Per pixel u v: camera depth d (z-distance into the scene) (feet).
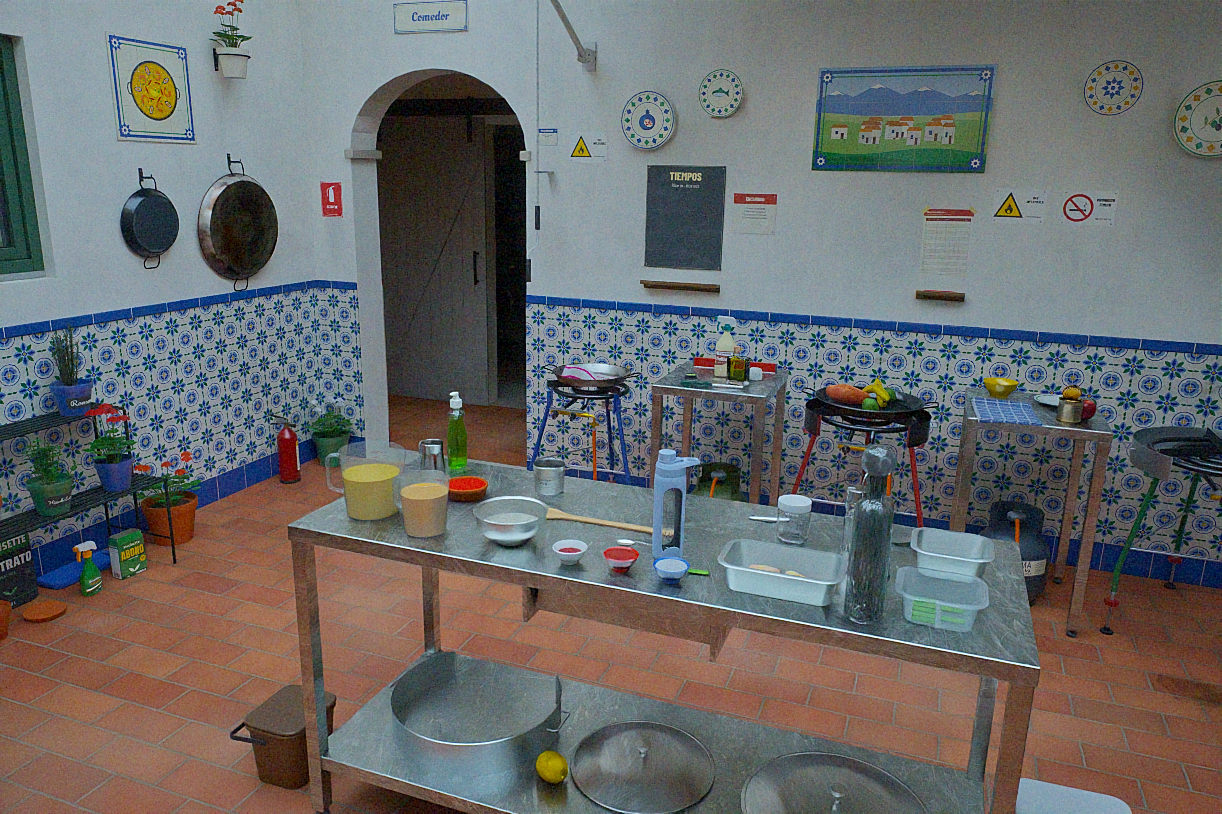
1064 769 8.738
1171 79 11.584
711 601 6.007
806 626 5.736
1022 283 12.776
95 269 12.701
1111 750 9.047
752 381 12.838
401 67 15.509
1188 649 11.055
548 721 7.818
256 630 11.057
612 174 14.590
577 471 16.075
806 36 13.045
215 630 11.038
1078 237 12.387
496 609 11.713
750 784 7.385
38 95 11.645
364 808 8.009
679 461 6.475
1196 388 12.270
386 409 18.246
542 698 8.608
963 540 6.691
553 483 7.909
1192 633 11.453
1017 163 12.445
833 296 13.771
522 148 29.774
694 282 14.516
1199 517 12.628
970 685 10.166
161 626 11.107
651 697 9.805
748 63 13.423
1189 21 11.375
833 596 6.115
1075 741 9.181
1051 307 12.713
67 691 9.697
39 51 11.594
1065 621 11.701
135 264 13.320
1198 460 10.798
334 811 7.964
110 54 12.526
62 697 9.586
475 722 8.211
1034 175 12.404
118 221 12.968
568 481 8.301
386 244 21.727
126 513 13.605
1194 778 8.644
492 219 21.260
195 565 12.828
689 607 6.011
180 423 14.408
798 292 13.950
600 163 14.619
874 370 13.777
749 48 13.368
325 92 16.172
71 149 12.160
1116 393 12.641
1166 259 12.071
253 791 8.199
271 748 8.132
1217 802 8.313
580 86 14.439
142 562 12.572
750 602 6.004
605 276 15.049
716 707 9.644
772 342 14.250
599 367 14.447
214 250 14.444
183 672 10.106
